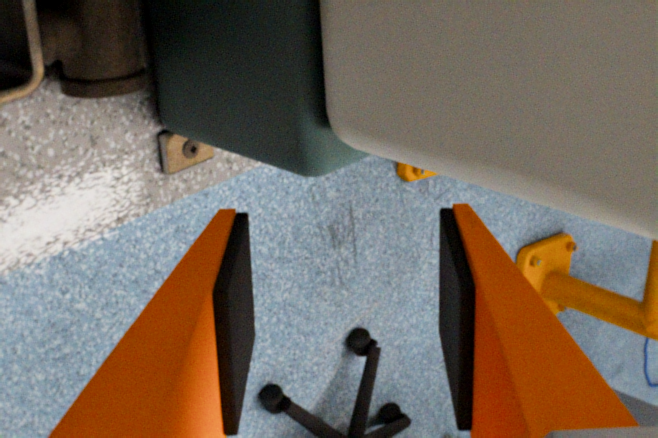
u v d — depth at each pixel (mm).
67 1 500
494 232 2578
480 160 432
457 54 420
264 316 2055
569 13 376
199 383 121
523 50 397
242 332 150
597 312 2633
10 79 468
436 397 2589
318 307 2167
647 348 3481
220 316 134
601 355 3224
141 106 583
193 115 562
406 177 2220
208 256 141
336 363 2261
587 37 374
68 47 504
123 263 1764
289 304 2099
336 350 2249
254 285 2012
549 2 380
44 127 540
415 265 2374
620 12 361
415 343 2458
